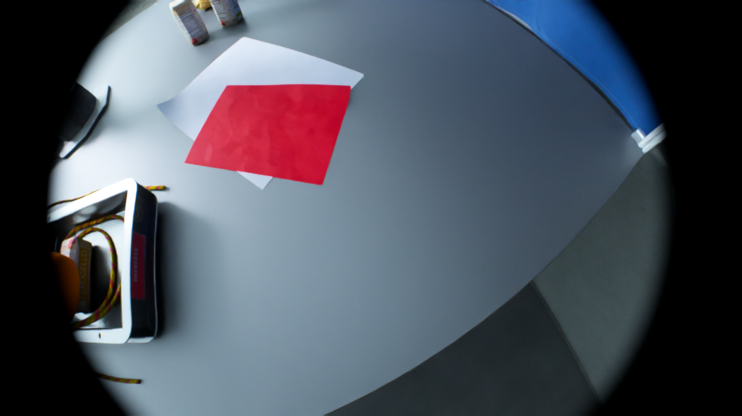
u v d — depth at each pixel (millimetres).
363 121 332
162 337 250
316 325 253
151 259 269
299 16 438
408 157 311
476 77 354
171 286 272
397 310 254
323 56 384
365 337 247
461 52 376
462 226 279
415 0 442
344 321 253
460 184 296
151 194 294
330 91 346
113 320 242
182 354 243
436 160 308
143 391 224
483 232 276
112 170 342
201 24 409
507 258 264
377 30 403
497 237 273
